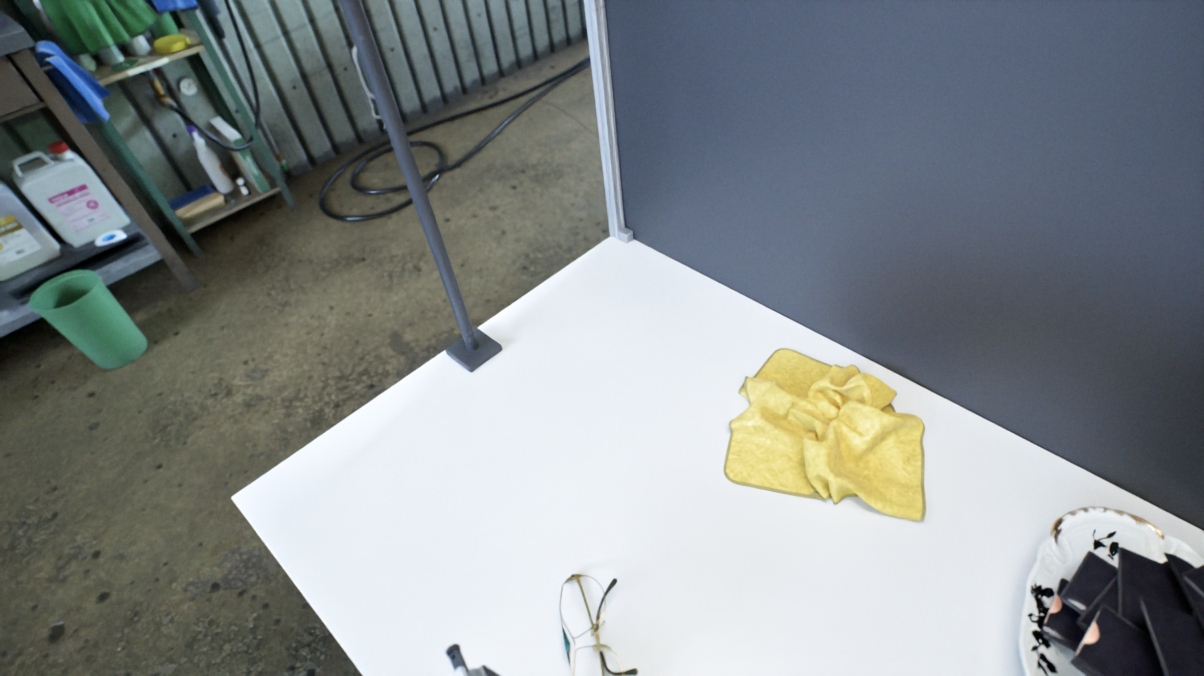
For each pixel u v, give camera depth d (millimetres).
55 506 1673
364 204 2546
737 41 749
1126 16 499
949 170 664
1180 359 616
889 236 760
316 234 2428
